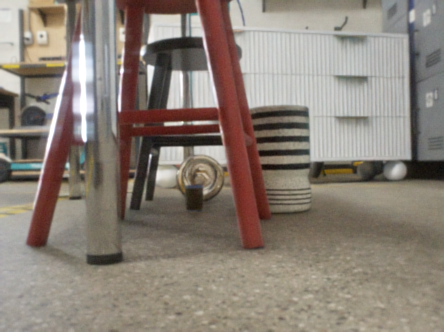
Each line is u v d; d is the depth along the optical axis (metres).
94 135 0.486
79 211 1.109
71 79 0.641
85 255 0.545
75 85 0.642
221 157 2.196
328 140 2.322
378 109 2.385
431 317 0.302
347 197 1.370
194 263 0.486
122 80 0.855
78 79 0.644
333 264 0.467
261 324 0.296
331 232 0.683
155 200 1.420
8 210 1.172
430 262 0.466
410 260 0.478
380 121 2.389
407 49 2.423
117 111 0.502
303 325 0.292
